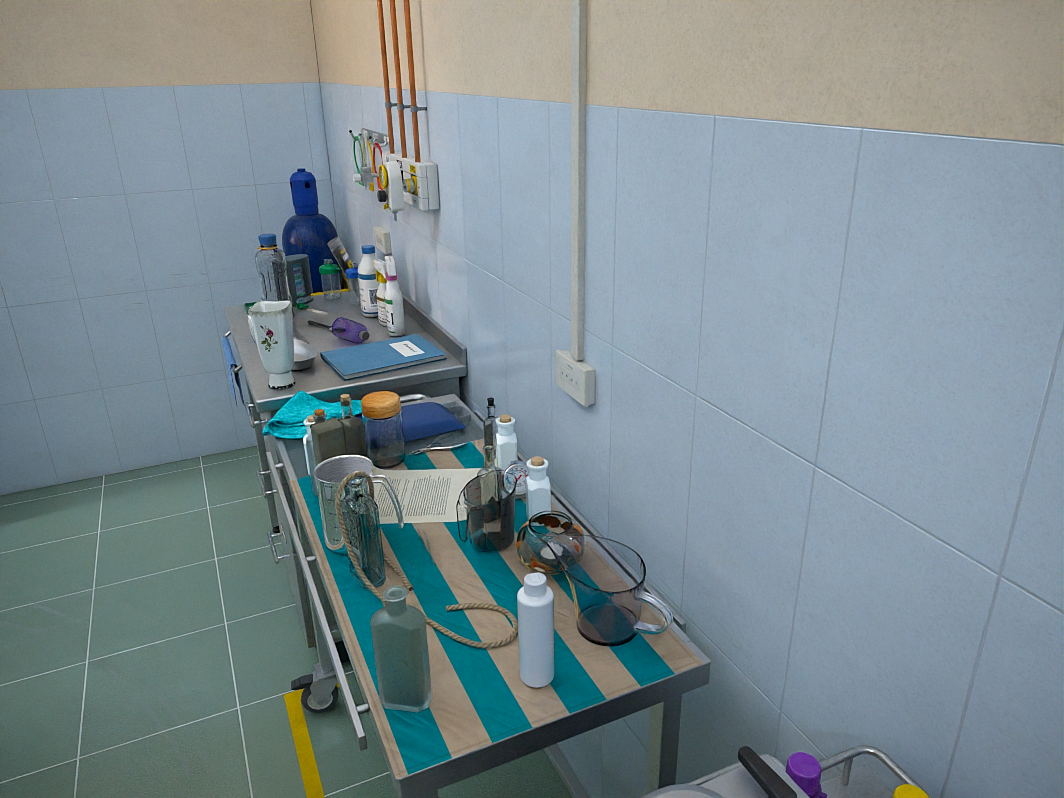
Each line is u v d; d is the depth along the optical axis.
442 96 1.957
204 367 3.506
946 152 0.733
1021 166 0.672
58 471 3.398
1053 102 0.640
